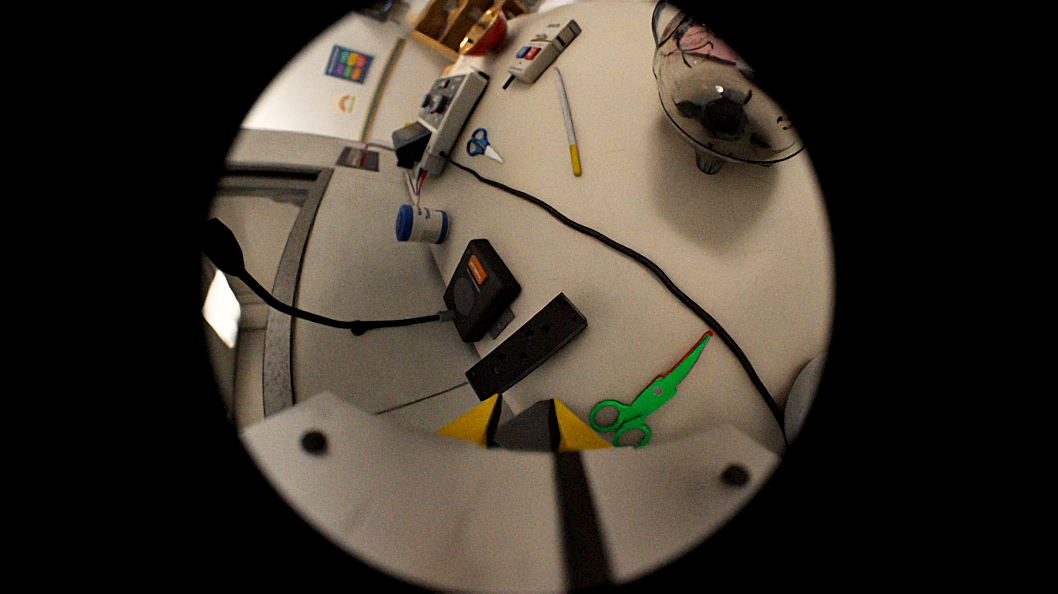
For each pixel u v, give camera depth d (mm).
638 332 152
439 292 386
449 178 373
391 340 260
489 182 273
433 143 328
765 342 75
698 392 110
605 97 146
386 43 792
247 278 67
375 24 582
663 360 135
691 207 115
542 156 211
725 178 90
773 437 52
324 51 519
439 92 334
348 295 257
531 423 178
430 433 50
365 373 203
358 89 1010
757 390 74
